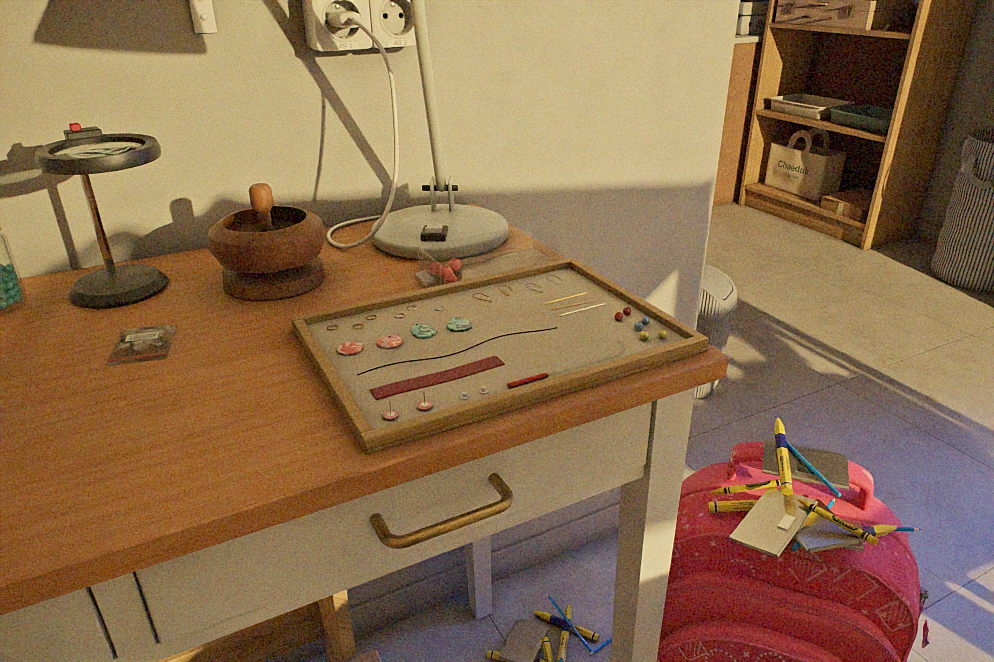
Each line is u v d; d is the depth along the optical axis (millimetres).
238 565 473
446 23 867
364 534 513
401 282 733
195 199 815
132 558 409
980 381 1947
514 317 646
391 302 667
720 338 1798
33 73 697
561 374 556
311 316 635
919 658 1177
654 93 1055
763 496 830
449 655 1192
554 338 609
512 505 574
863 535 741
